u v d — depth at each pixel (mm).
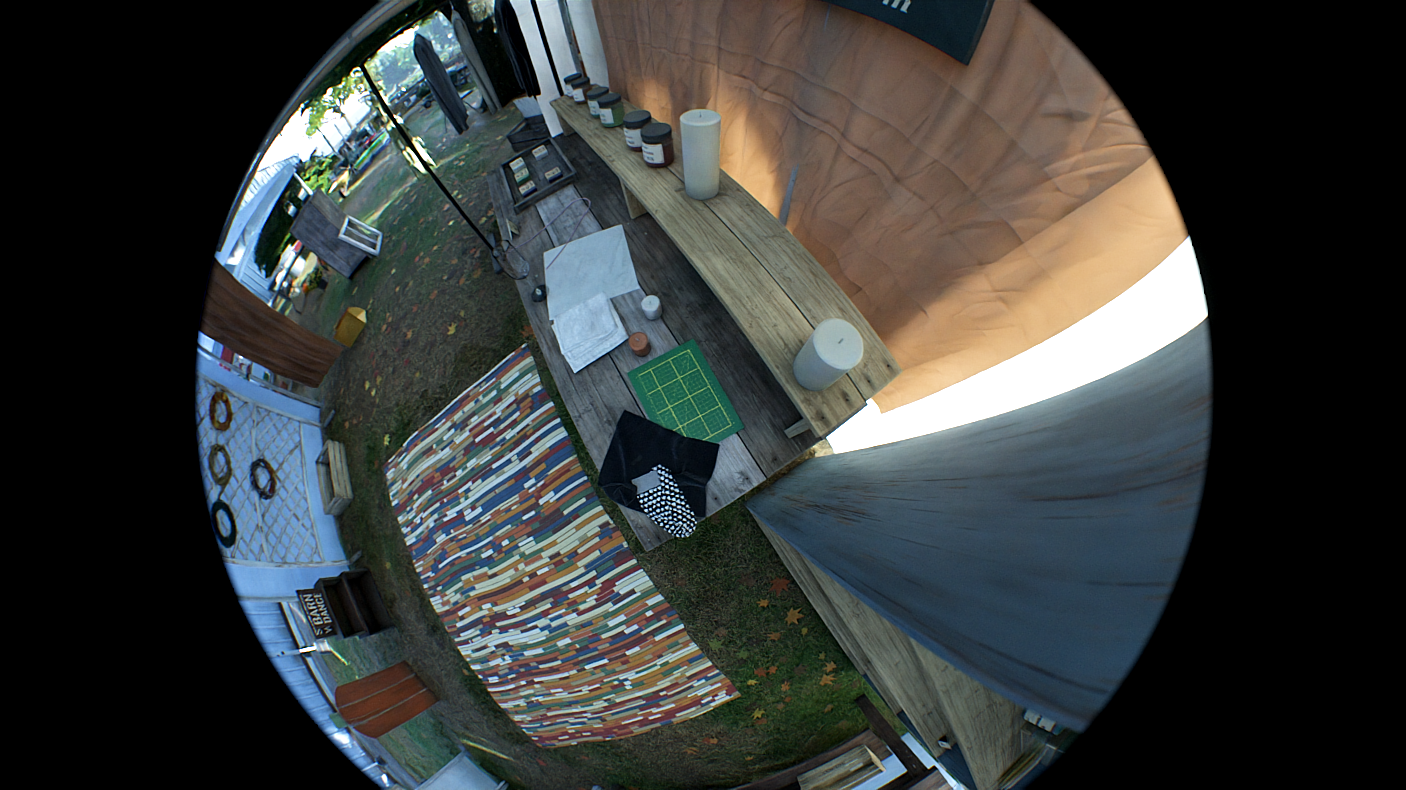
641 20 486
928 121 250
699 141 466
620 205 874
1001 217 256
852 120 361
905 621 177
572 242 838
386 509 1308
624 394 721
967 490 277
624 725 1034
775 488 1217
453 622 1153
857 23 193
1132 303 103
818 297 558
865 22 182
